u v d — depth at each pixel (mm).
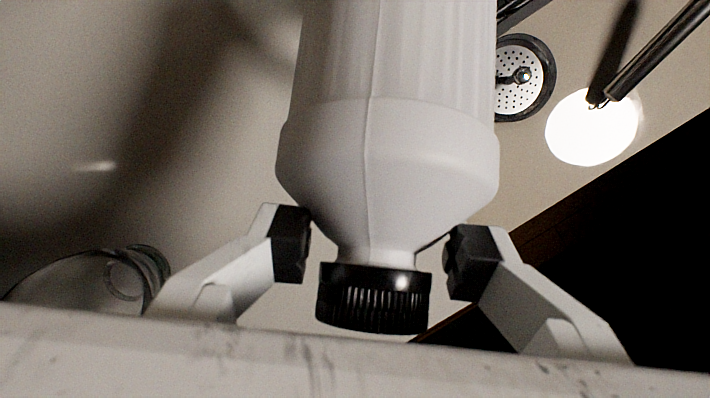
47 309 53
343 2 86
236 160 287
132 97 279
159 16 265
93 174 293
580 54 329
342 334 319
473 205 88
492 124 91
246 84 274
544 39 327
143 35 268
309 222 95
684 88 333
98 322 51
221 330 52
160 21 266
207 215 298
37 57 274
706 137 1166
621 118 340
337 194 81
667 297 1286
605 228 1240
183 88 276
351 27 82
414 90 76
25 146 290
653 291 1283
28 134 288
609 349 63
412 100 74
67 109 282
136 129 284
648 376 52
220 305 64
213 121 281
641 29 323
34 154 291
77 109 282
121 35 269
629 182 1205
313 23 93
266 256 84
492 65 93
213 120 281
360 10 82
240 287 79
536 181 356
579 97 337
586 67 331
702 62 327
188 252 306
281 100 276
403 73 77
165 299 64
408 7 80
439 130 73
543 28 325
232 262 73
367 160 73
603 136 344
